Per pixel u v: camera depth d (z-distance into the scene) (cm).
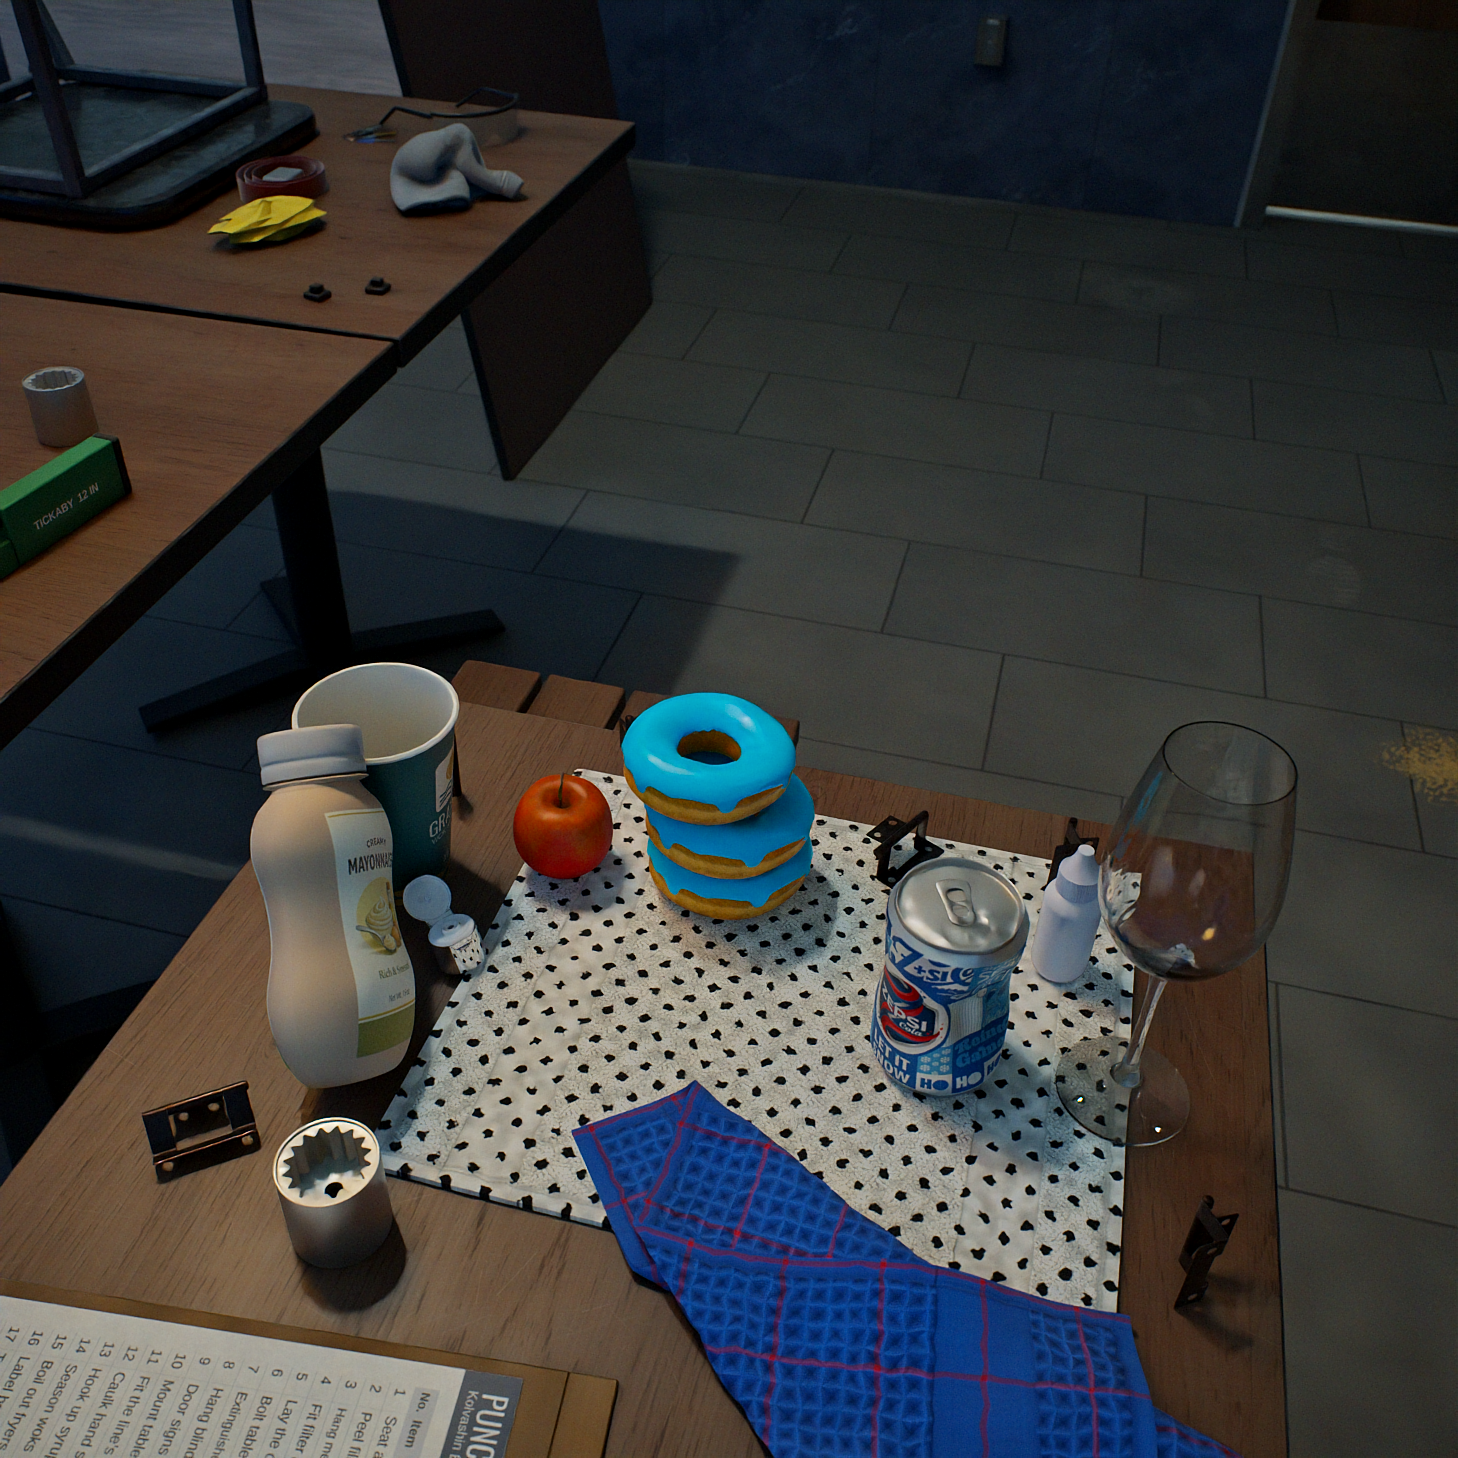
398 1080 75.9
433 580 244.9
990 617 241.1
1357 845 199.4
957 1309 64.0
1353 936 185.7
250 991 80.3
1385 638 239.7
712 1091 75.4
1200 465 285.7
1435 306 354.5
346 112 197.1
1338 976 180.2
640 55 407.6
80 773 203.3
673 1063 76.7
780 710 219.5
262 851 69.6
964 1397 61.4
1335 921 187.8
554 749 97.6
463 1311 65.9
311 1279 66.9
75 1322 64.5
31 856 190.1
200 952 82.4
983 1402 61.2
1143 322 341.3
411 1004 75.1
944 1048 73.0
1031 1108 75.1
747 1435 61.8
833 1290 65.3
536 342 279.9
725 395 304.0
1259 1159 73.6
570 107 291.5
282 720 214.0
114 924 181.0
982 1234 69.3
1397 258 379.9
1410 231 396.5
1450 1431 135.6
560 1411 62.2
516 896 86.1
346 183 174.3
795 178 416.6
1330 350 331.7
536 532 258.2
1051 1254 68.6
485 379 260.3
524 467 276.9
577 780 86.1
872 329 333.3
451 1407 62.0
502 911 85.1
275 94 202.8
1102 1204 70.8
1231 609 245.2
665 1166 71.0
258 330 140.4
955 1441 60.3
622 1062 76.7
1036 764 211.2
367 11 299.5
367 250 157.4
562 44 286.8
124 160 164.5
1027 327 336.9
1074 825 85.2
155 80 190.7
